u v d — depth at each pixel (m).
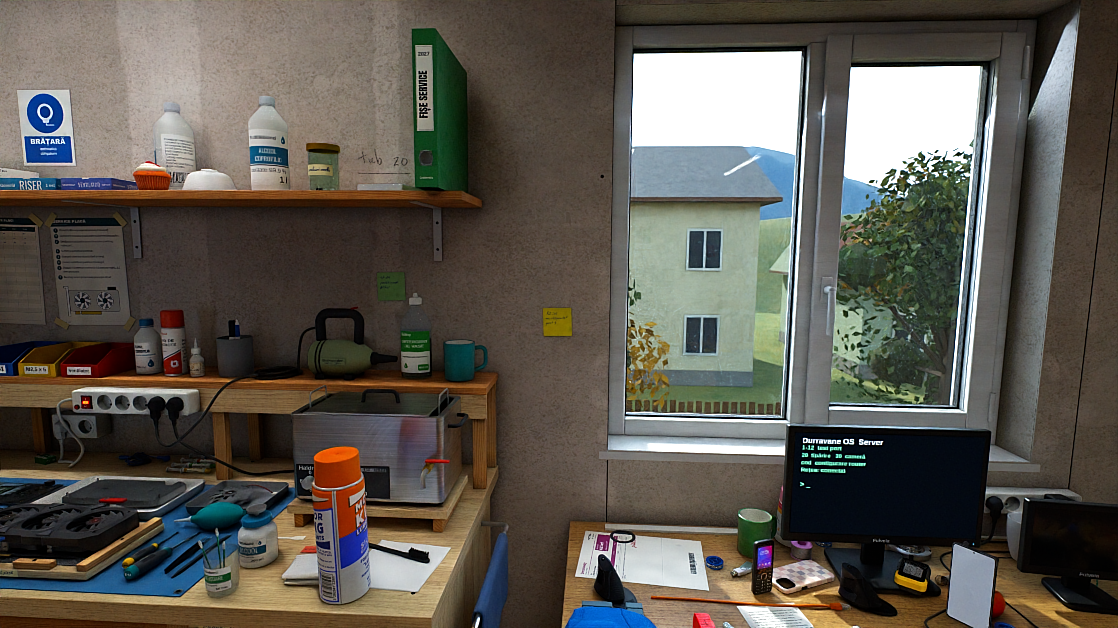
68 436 1.545
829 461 1.247
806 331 1.555
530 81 1.406
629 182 1.542
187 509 1.208
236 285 1.514
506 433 1.514
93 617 0.926
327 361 1.375
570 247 1.446
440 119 1.166
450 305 1.483
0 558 1.009
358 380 1.389
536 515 1.535
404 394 1.293
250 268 1.506
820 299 1.517
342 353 1.378
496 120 1.422
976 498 1.236
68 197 1.274
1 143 1.510
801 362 1.566
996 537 1.436
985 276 1.488
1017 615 1.134
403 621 0.892
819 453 1.247
